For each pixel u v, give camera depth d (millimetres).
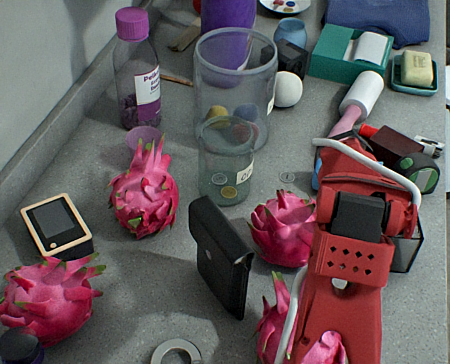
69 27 892
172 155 915
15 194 806
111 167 889
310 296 373
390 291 743
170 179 753
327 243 356
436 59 1158
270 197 857
